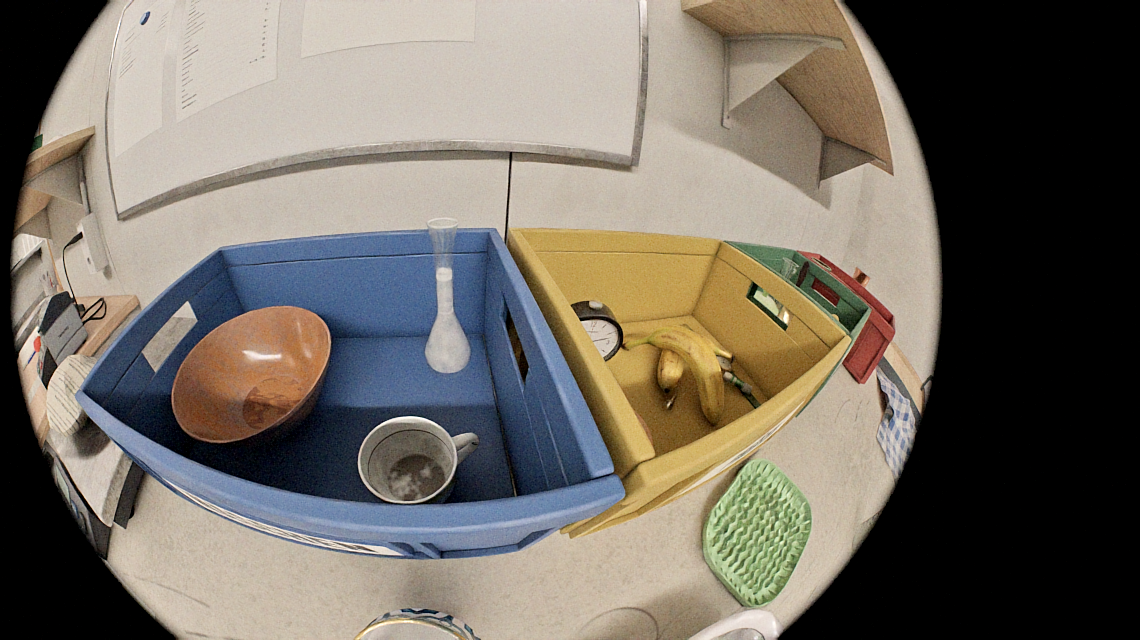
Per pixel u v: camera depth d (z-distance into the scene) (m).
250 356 0.271
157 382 0.149
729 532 0.117
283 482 0.180
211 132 0.231
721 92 0.270
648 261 0.364
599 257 0.353
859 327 0.123
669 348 0.301
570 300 0.385
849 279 0.309
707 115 0.295
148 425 0.119
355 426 0.252
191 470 0.059
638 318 0.422
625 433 0.099
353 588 0.116
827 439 0.137
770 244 0.443
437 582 0.133
